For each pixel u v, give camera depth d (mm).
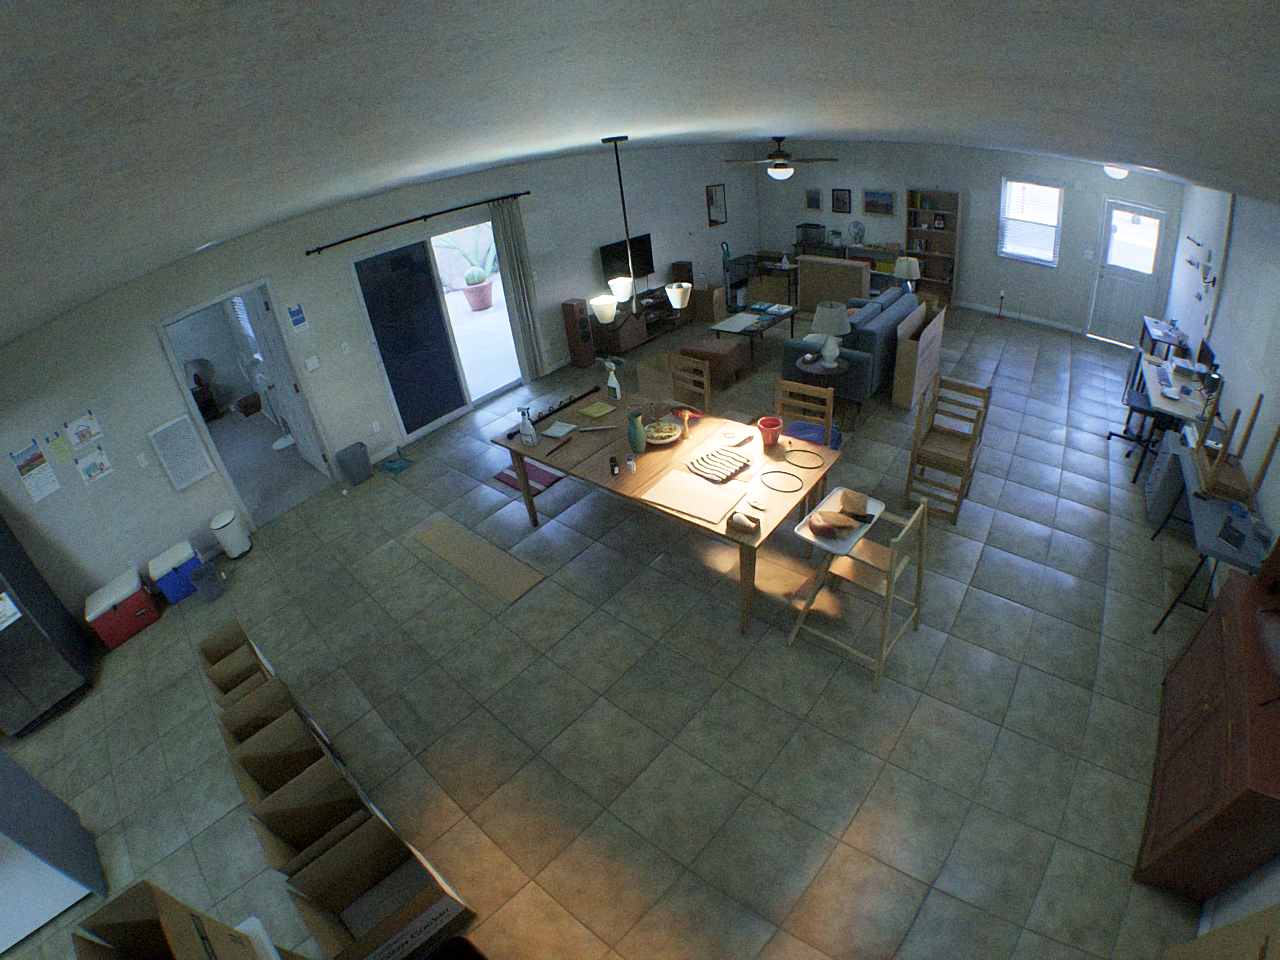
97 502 3221
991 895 1476
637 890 1825
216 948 877
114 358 3086
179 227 1000
